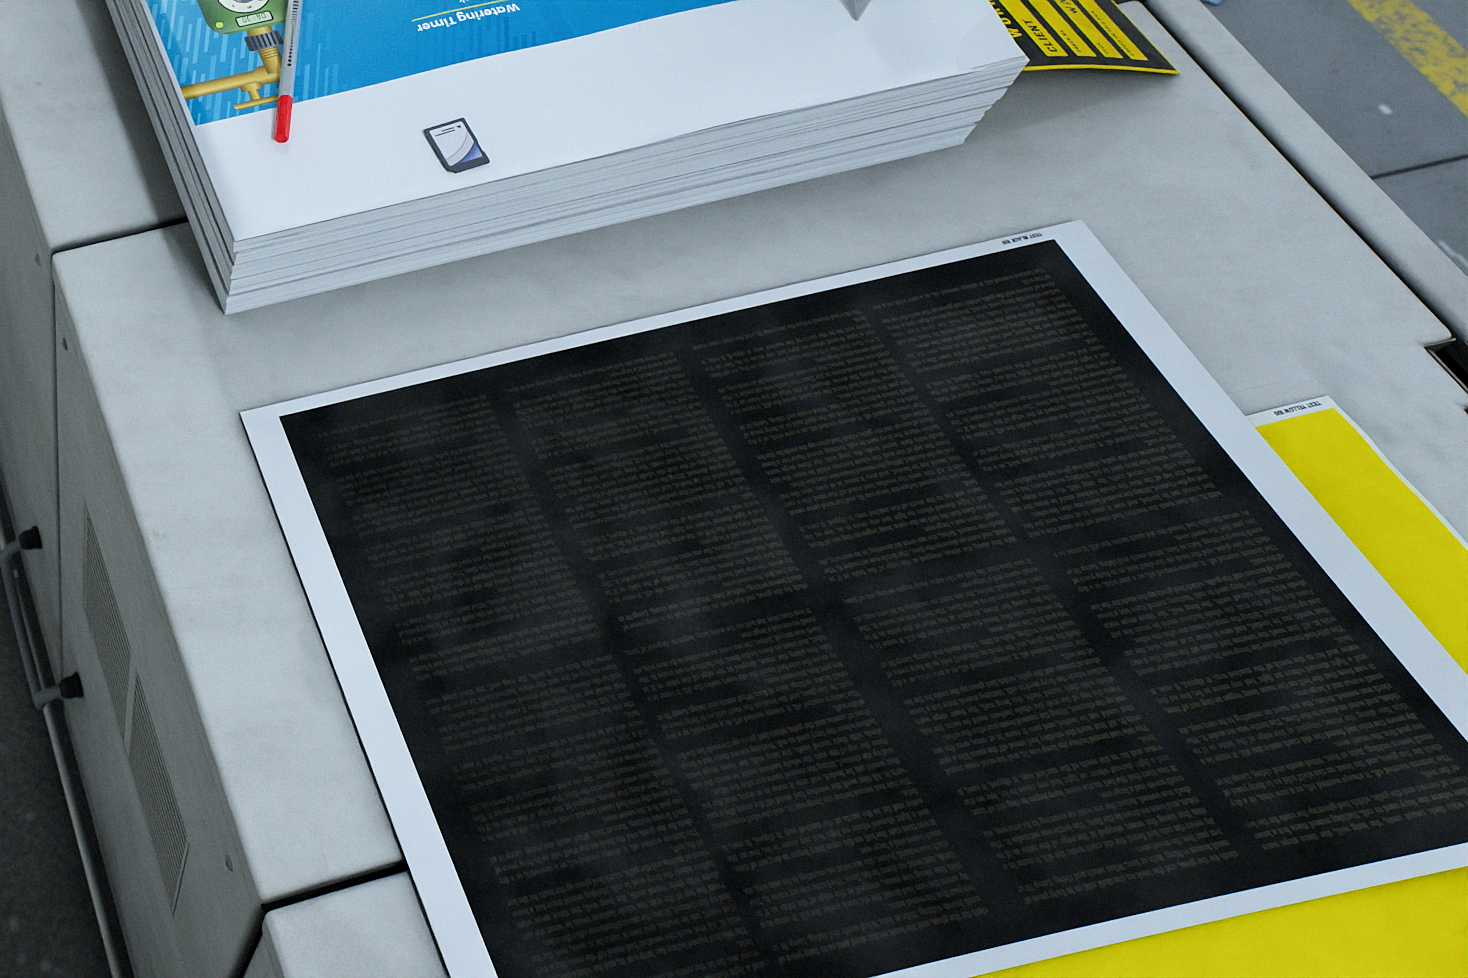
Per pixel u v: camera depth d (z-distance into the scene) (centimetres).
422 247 92.5
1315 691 81.1
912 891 76.1
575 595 83.3
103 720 129.4
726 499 86.2
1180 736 80.0
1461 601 83.9
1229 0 234.9
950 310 92.4
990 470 87.2
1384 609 83.0
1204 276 93.9
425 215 89.3
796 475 87.0
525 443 88.0
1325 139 98.8
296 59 92.1
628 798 78.1
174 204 97.0
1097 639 82.4
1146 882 76.6
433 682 80.9
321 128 90.0
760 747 79.4
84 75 102.6
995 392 89.6
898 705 80.6
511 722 79.9
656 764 78.9
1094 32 100.4
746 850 76.9
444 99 90.9
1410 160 220.1
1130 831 77.7
